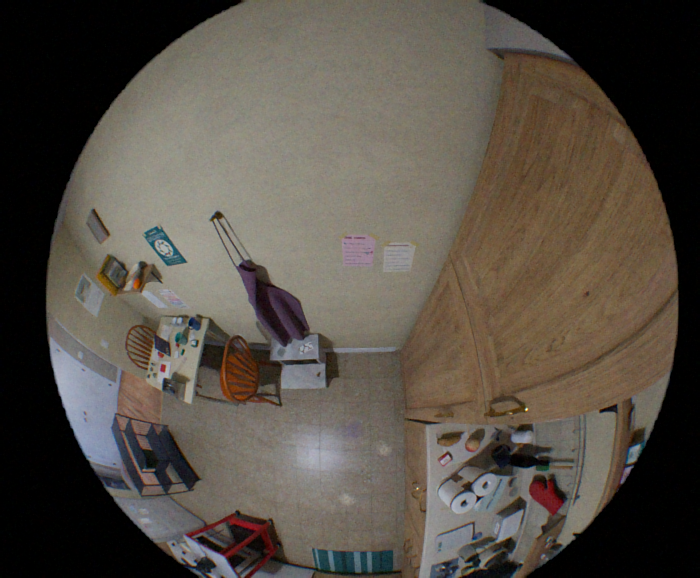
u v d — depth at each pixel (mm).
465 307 587
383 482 1270
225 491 1048
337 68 233
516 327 341
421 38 138
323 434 1520
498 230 387
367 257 817
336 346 1809
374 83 273
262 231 669
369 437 1508
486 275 462
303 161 459
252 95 255
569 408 157
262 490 1150
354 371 1833
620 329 87
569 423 405
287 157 441
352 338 1627
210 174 425
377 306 1173
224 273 863
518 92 145
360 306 1170
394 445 1461
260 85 236
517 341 334
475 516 478
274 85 247
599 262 125
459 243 605
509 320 367
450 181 508
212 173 425
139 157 226
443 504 565
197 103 203
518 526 276
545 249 244
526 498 413
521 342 320
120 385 1351
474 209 480
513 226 328
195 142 311
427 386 954
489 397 413
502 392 370
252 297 843
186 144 301
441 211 611
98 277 413
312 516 1046
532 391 262
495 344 426
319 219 646
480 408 445
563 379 189
